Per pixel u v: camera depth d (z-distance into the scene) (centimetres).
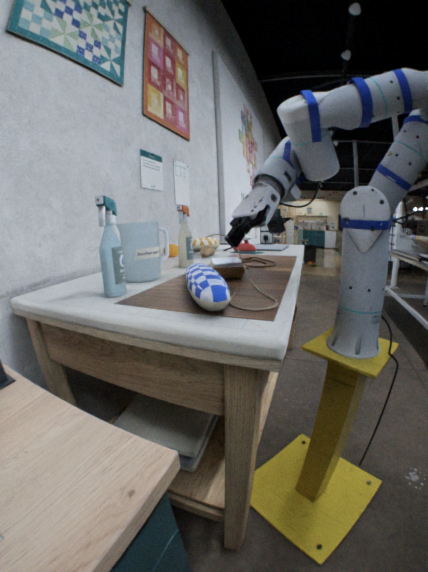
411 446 89.8
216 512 58.4
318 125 44.3
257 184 57.9
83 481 20.7
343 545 54.9
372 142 631.1
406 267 523.4
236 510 51.0
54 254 77.4
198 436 75.3
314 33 232.3
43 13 43.4
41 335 63.1
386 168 47.7
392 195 50.0
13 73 46.3
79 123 76.6
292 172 56.8
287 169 56.0
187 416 85.2
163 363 46.6
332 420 65.9
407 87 31.7
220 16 189.1
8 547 11.2
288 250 146.6
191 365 44.0
